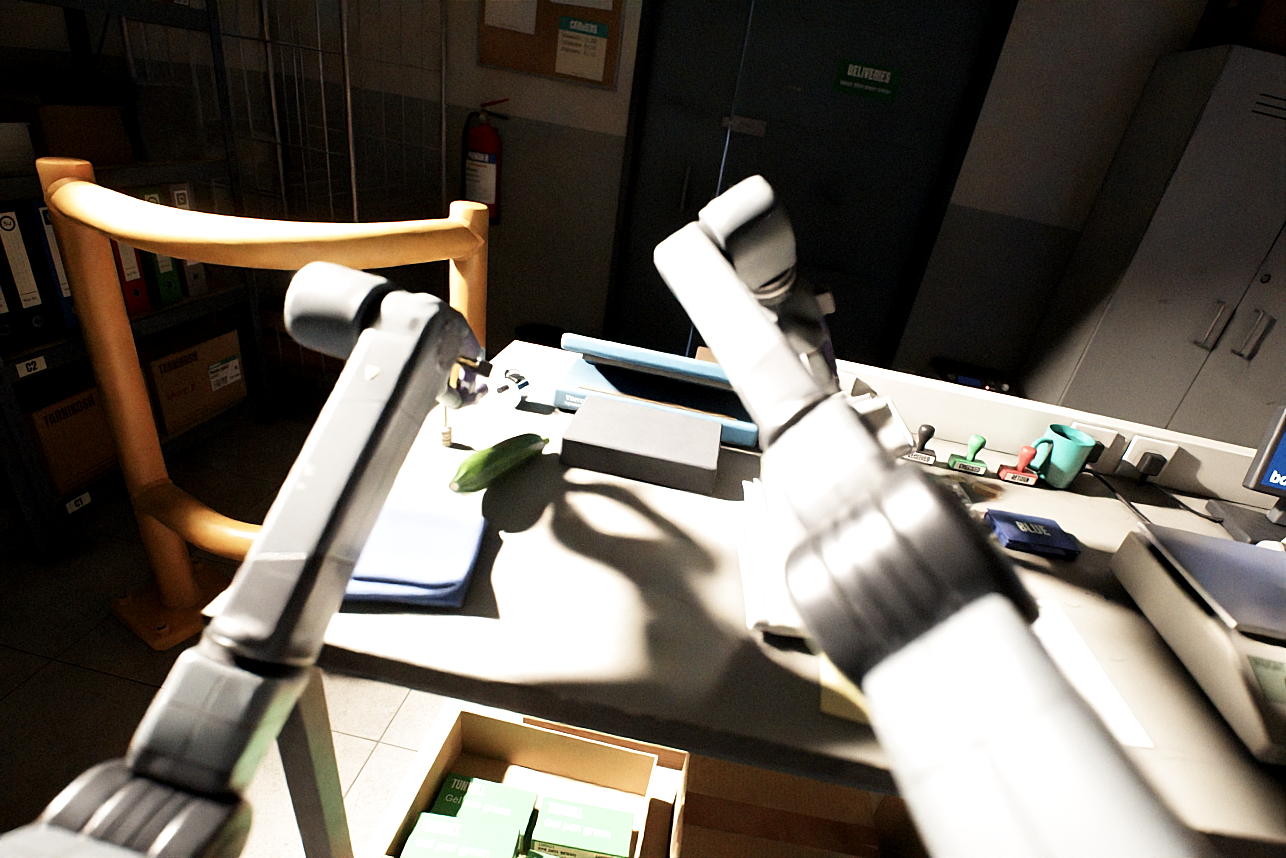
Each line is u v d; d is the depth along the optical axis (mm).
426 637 559
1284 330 2204
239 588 443
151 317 1769
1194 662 673
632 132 2569
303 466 473
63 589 1536
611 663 570
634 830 1053
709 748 538
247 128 2561
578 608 624
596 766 1091
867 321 2917
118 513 1808
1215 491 1154
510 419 949
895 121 2523
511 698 539
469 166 2560
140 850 356
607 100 2529
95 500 1708
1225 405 2357
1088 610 771
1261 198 2022
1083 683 649
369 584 580
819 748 528
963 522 282
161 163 1715
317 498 465
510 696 538
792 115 2559
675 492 848
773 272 646
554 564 676
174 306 1859
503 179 2723
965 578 277
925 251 2645
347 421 484
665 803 1109
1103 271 2319
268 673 433
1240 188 2017
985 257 2631
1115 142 2375
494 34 2450
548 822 994
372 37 2519
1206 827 518
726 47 2475
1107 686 651
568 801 1030
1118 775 202
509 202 2766
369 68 2575
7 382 1414
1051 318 2630
